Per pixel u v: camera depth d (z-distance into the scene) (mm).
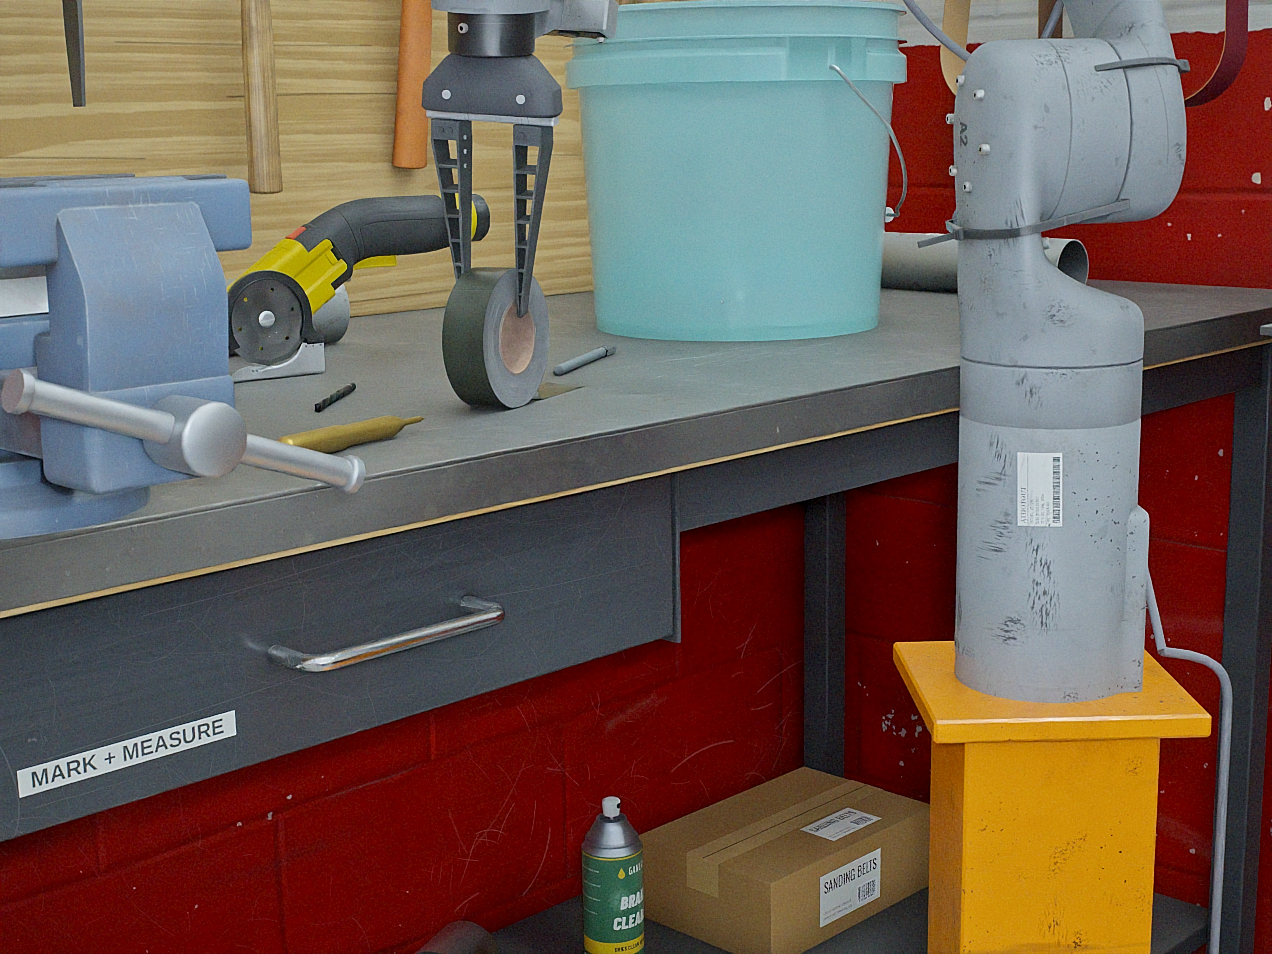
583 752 2121
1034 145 843
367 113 1755
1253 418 1874
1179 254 1990
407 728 1920
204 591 955
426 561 1064
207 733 967
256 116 1597
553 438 1064
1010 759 902
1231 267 1949
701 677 2258
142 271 747
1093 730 879
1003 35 2106
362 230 1373
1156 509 2059
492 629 1109
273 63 1602
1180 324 1595
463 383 1153
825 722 2362
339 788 1863
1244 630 1918
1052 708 893
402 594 1053
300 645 1005
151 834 1705
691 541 2212
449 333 1142
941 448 1453
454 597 1083
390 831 1920
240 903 1790
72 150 1537
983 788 905
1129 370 881
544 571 1135
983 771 903
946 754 956
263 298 1326
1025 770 903
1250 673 1920
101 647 914
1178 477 2033
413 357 1454
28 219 725
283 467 775
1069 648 895
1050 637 894
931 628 2315
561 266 1967
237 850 1779
